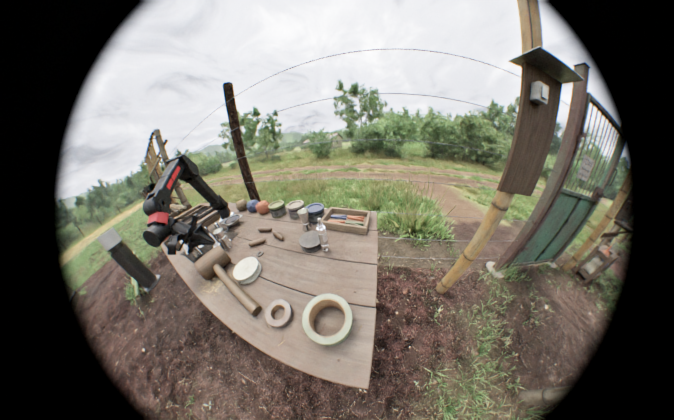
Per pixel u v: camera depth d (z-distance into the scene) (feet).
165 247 1.229
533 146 0.676
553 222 1.331
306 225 1.624
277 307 0.780
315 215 1.735
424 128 26.093
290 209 1.856
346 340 0.612
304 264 1.188
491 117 52.778
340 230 1.618
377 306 2.772
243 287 0.917
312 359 0.506
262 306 0.790
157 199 0.587
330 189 11.079
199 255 1.180
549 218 1.364
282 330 0.651
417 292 2.927
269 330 0.638
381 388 1.204
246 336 0.567
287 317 0.695
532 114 0.516
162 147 2.505
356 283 0.990
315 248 1.354
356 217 1.793
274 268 1.137
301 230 1.685
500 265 2.553
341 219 1.824
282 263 1.196
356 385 0.376
